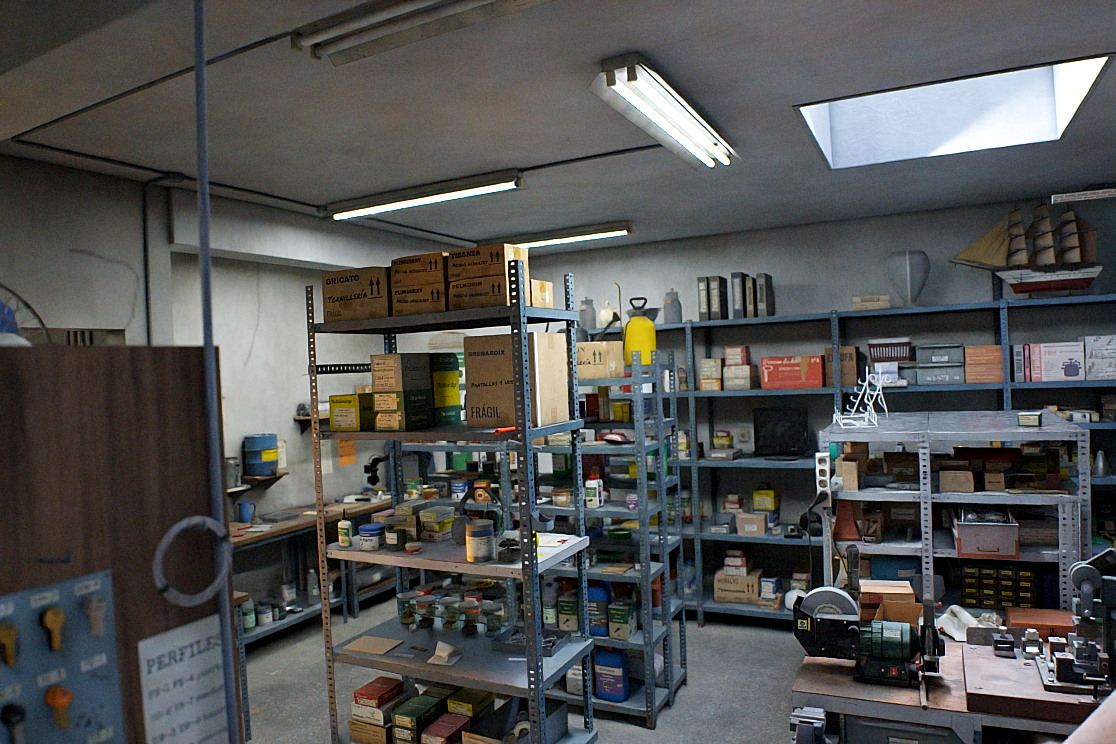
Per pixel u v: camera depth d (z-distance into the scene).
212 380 1.154
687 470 5.872
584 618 2.894
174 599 1.094
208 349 1.151
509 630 2.998
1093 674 2.066
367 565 6.475
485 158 3.366
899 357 4.833
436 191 3.753
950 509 3.180
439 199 3.788
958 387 4.527
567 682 4.100
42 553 0.926
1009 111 3.424
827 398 5.377
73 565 0.961
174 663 1.086
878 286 5.200
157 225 3.478
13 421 0.902
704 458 5.435
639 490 3.844
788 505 5.521
